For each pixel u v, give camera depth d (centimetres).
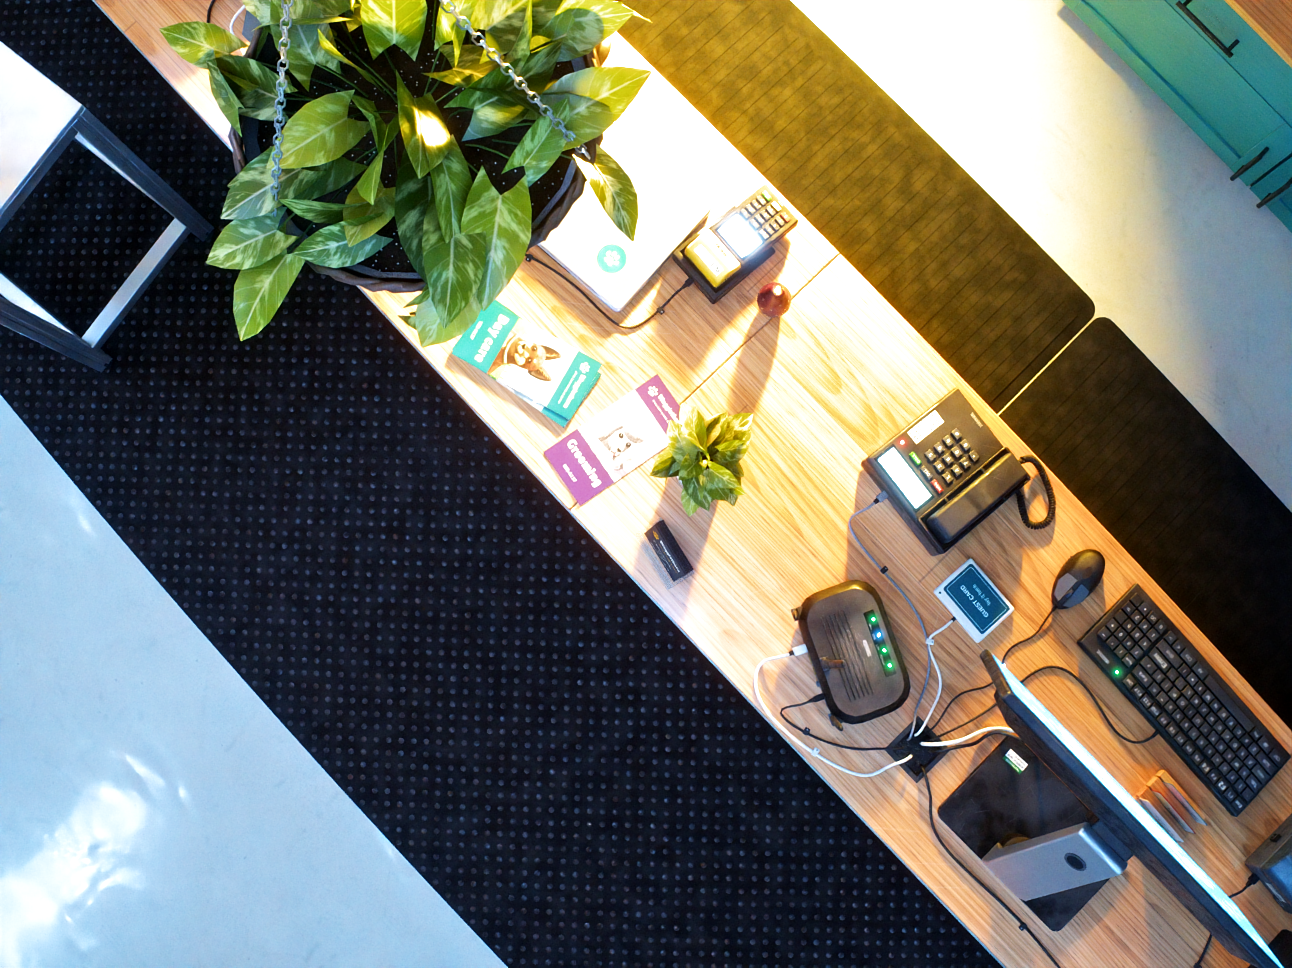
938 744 204.4
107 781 299.5
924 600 209.8
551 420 212.9
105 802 299.0
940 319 309.0
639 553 210.7
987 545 210.6
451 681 301.6
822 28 317.4
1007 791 205.4
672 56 315.7
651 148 217.4
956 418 209.6
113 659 302.4
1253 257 311.5
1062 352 308.9
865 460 206.7
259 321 124.9
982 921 204.6
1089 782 164.7
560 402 212.4
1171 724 205.2
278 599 303.5
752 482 211.8
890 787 206.8
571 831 298.1
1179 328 309.7
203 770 299.8
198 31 123.7
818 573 210.3
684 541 210.8
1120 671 206.6
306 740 300.2
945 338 308.5
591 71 120.2
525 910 296.2
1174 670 206.5
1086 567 206.6
